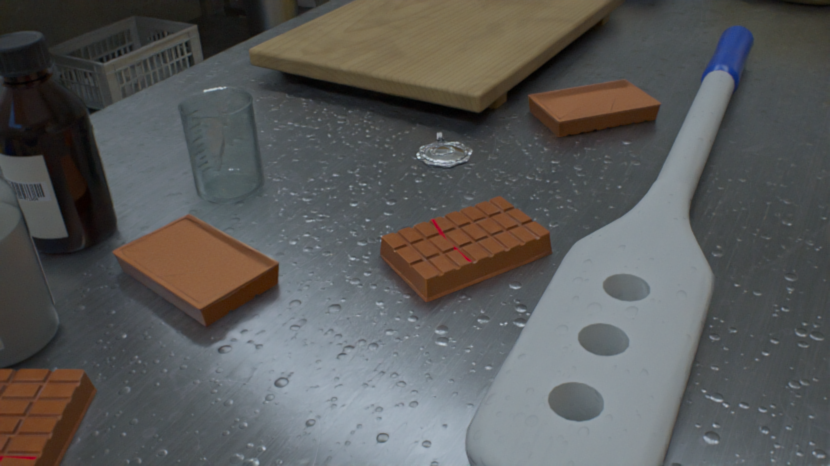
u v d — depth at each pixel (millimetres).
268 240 542
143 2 3100
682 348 398
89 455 385
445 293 481
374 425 394
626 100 676
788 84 732
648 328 407
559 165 615
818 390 401
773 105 694
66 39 2841
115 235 556
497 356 434
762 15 903
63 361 444
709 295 439
